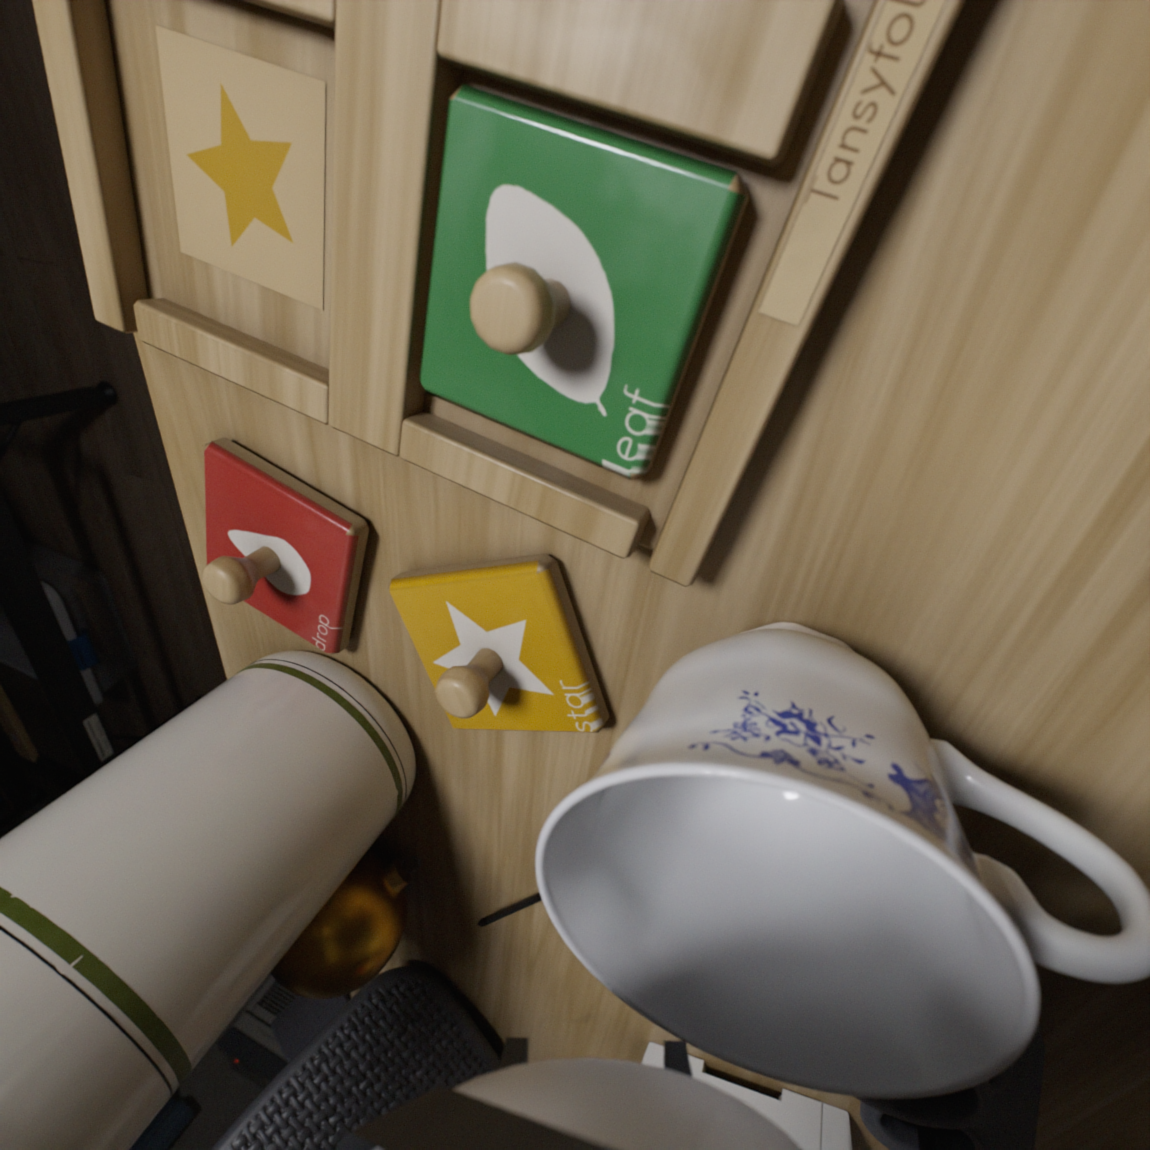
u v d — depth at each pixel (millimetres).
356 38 119
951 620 146
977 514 133
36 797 2790
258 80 140
